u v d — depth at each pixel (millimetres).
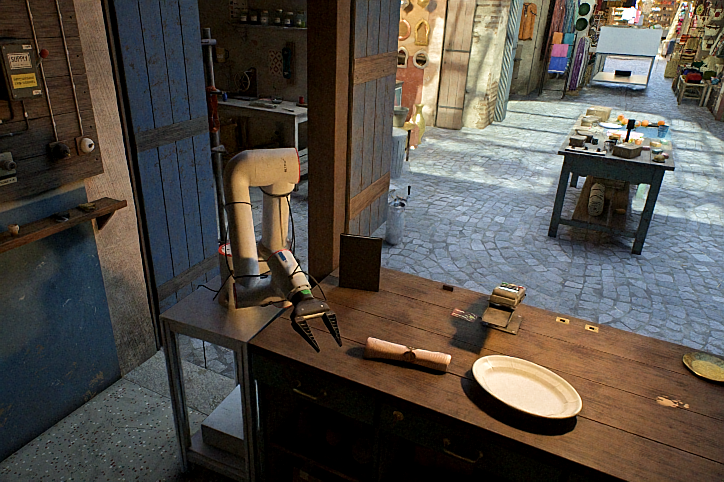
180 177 2831
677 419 1404
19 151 2001
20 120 1980
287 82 5617
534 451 1301
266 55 5640
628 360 1629
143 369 2817
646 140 4722
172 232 2861
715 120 9868
